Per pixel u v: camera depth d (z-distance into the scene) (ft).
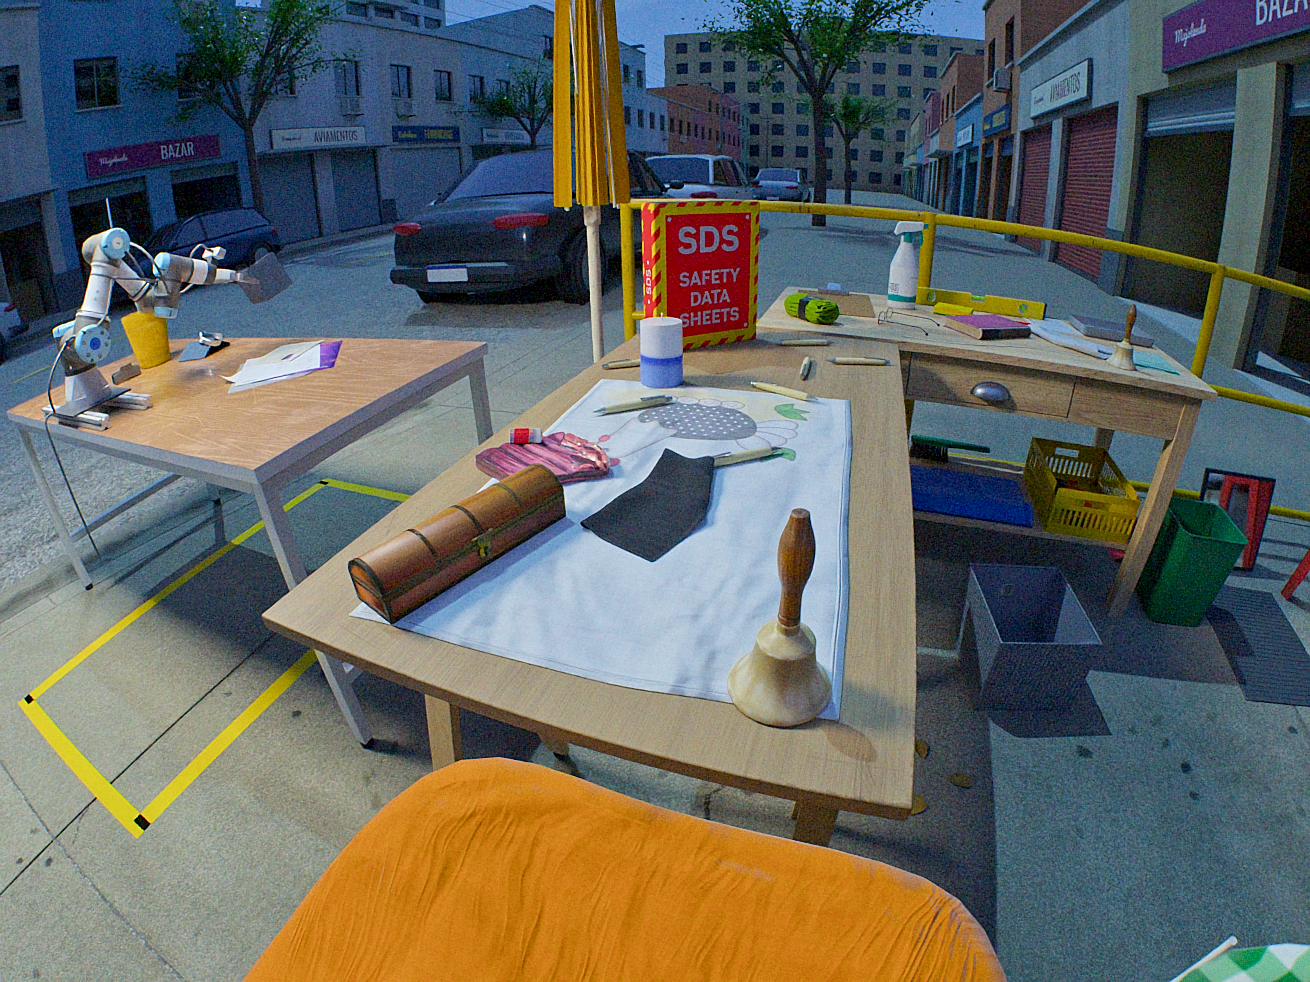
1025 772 3.585
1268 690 3.686
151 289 4.121
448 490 2.498
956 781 3.604
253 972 0.749
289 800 3.508
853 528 2.176
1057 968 2.334
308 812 3.444
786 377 3.689
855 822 3.433
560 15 4.187
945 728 4.032
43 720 3.699
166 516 6.949
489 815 1.051
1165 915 2.396
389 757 3.925
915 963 0.751
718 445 2.821
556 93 4.517
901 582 1.882
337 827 3.371
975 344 4.430
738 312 4.318
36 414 4.100
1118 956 2.278
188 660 4.628
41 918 2.216
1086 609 5.030
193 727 3.961
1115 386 4.074
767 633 1.430
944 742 3.920
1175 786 3.188
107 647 4.649
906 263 5.324
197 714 4.087
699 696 1.497
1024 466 6.143
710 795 3.697
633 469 2.624
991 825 3.268
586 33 4.203
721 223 3.950
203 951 2.423
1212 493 5.193
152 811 3.209
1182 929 2.274
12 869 2.429
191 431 3.377
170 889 2.725
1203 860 2.623
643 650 1.653
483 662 1.617
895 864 3.134
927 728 4.052
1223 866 2.529
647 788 3.761
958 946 0.768
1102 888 2.693
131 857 2.846
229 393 4.031
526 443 2.744
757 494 2.409
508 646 1.669
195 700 4.217
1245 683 3.826
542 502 2.162
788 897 0.893
